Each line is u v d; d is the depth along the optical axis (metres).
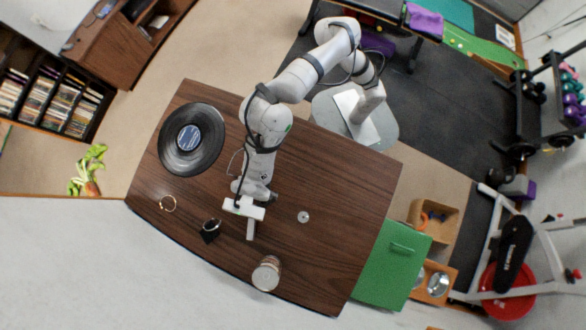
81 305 0.213
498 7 1.460
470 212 1.215
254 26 1.603
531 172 1.103
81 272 0.272
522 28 1.389
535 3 1.149
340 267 0.584
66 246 0.299
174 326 0.293
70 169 1.469
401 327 0.618
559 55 0.798
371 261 0.742
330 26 0.414
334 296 0.567
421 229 1.167
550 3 1.003
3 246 0.185
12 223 0.234
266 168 0.431
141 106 1.523
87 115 1.387
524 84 1.055
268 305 0.523
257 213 0.402
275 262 0.550
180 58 1.588
